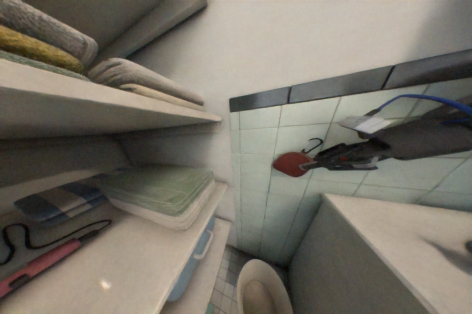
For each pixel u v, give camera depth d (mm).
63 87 63
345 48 188
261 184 390
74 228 278
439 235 171
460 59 152
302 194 348
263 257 641
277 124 279
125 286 162
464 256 144
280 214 425
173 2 228
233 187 460
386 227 190
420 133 137
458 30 147
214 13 229
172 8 234
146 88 134
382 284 158
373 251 161
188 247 210
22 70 52
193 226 256
